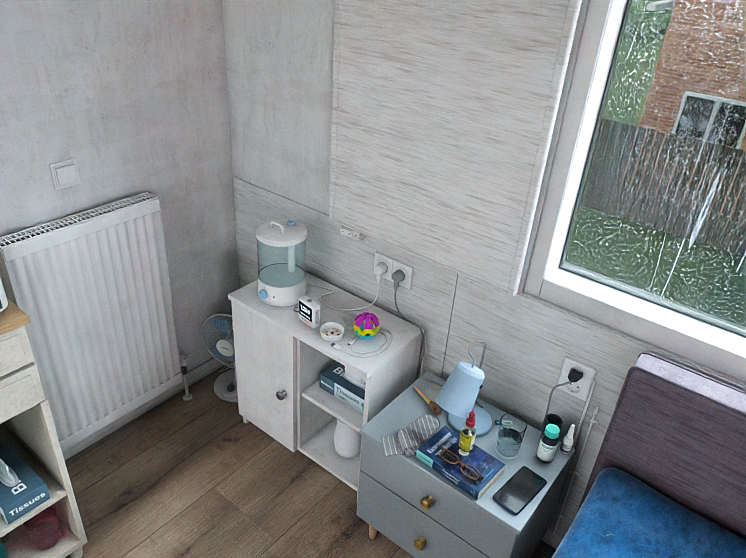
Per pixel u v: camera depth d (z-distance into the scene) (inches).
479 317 71.87
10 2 60.46
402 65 64.02
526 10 53.76
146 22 72.47
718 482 55.25
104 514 79.03
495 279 66.73
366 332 72.97
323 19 70.30
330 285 85.23
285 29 74.56
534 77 55.56
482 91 59.34
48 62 65.36
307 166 81.15
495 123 59.74
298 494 83.55
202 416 95.29
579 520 55.11
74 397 79.40
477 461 62.88
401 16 61.91
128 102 74.39
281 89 78.85
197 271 93.71
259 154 86.47
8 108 63.88
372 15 64.05
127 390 86.46
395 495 68.23
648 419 57.47
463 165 63.86
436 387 74.32
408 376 79.33
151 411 95.58
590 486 65.07
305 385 82.05
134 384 86.92
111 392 84.25
